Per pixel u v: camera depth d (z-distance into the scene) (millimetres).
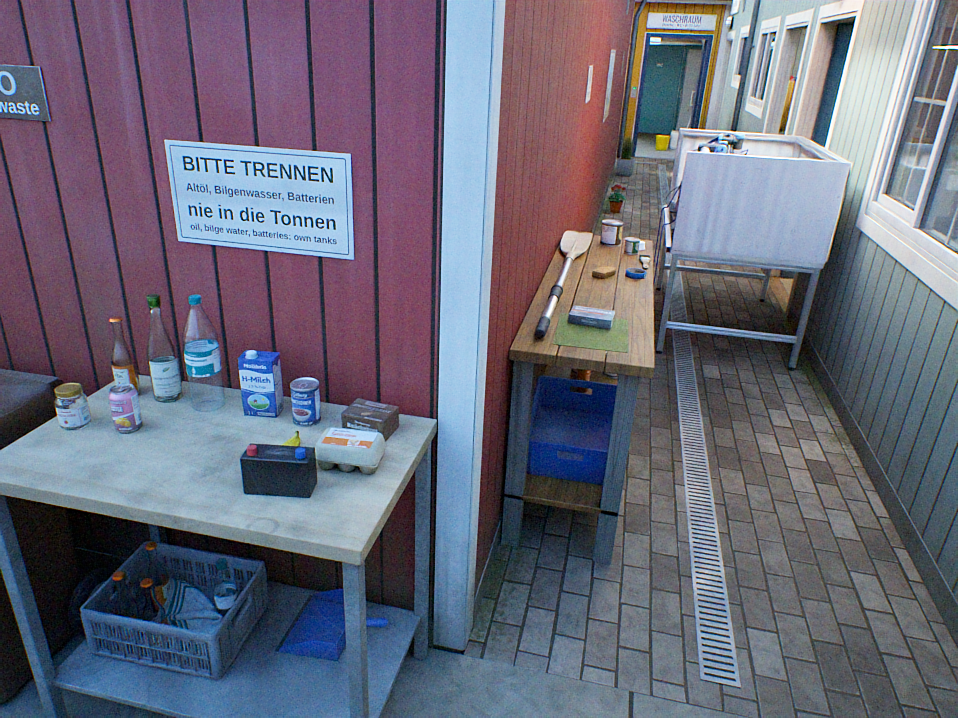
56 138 1819
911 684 2180
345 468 1615
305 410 1792
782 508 3012
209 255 1853
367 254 1746
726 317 5196
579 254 3349
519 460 2543
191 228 1827
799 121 5701
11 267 2021
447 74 1525
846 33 5356
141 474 1589
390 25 1518
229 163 1729
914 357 2955
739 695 2119
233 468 1626
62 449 1671
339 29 1546
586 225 5868
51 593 2077
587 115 4398
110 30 1669
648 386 4066
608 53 5771
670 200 5421
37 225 1942
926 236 3012
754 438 3559
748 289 5847
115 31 1667
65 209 1899
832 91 5529
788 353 4607
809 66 5559
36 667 1818
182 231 1837
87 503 1508
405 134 1605
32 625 1767
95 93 1743
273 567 2261
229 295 1888
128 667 1906
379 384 1892
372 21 1525
